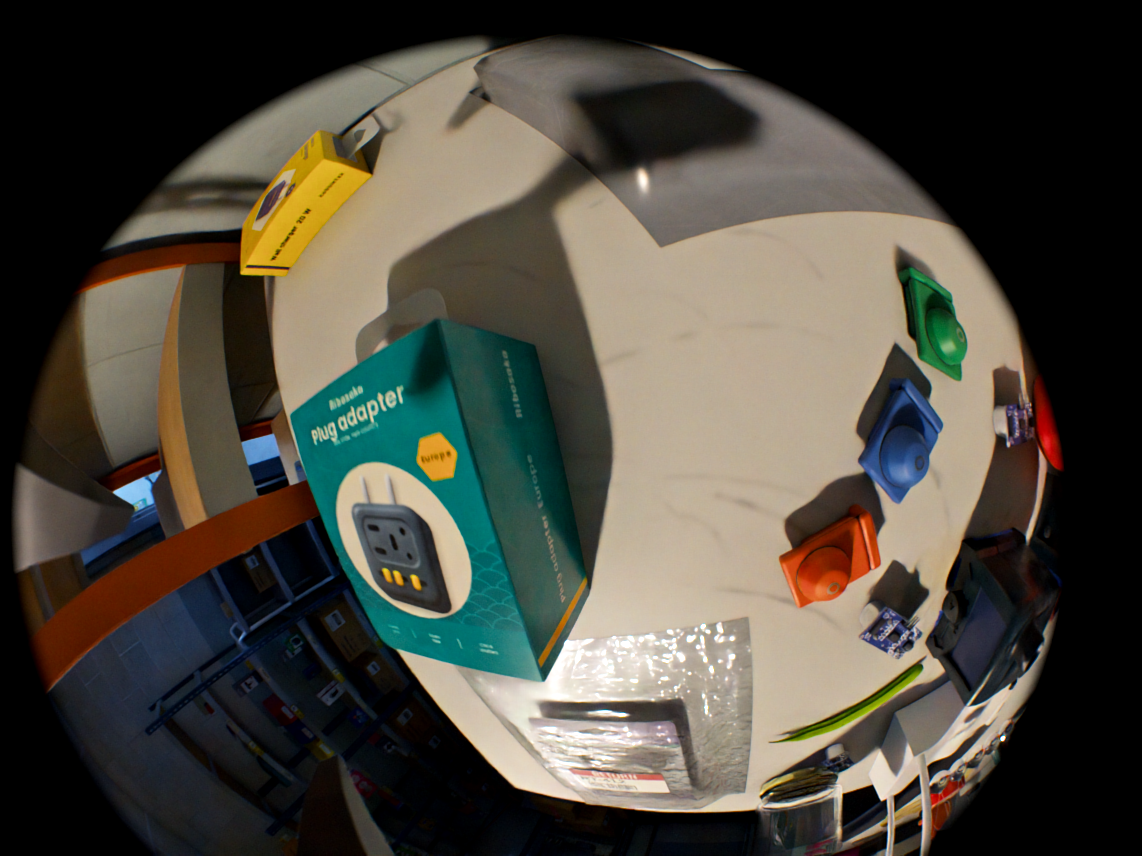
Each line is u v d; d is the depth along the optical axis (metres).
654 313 0.089
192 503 0.193
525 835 2.421
